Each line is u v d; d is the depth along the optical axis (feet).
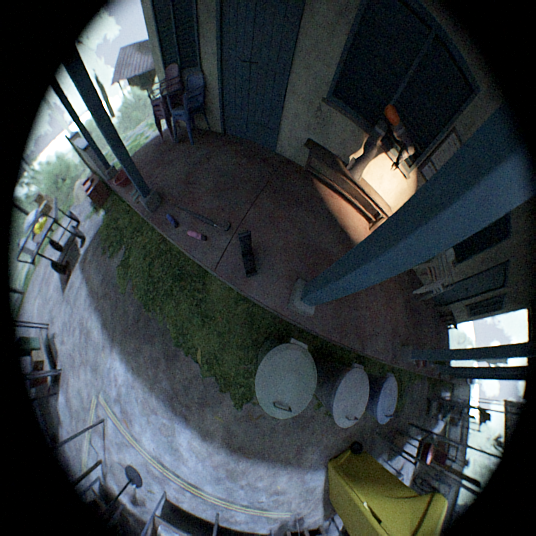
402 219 0.699
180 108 3.270
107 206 3.513
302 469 2.524
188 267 4.233
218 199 3.918
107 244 3.082
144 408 1.964
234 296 4.376
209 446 2.306
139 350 2.638
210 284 4.281
